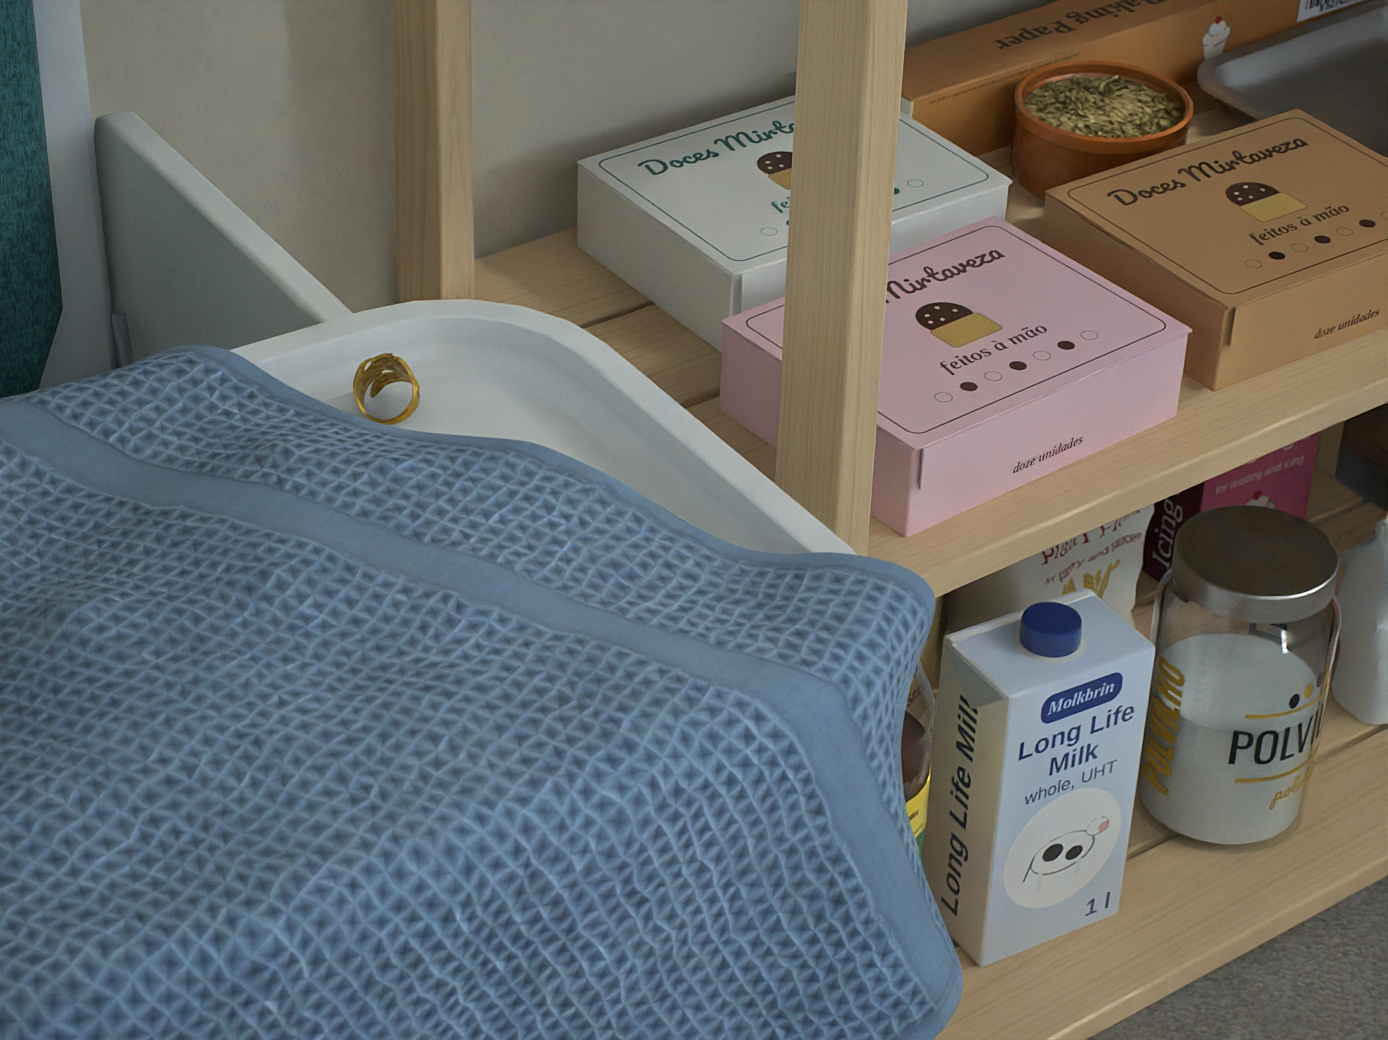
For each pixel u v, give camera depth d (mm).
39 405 999
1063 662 1572
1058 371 1406
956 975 955
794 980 922
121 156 1230
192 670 877
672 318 1530
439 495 956
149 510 960
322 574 920
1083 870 1651
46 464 980
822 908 912
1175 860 1726
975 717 1581
